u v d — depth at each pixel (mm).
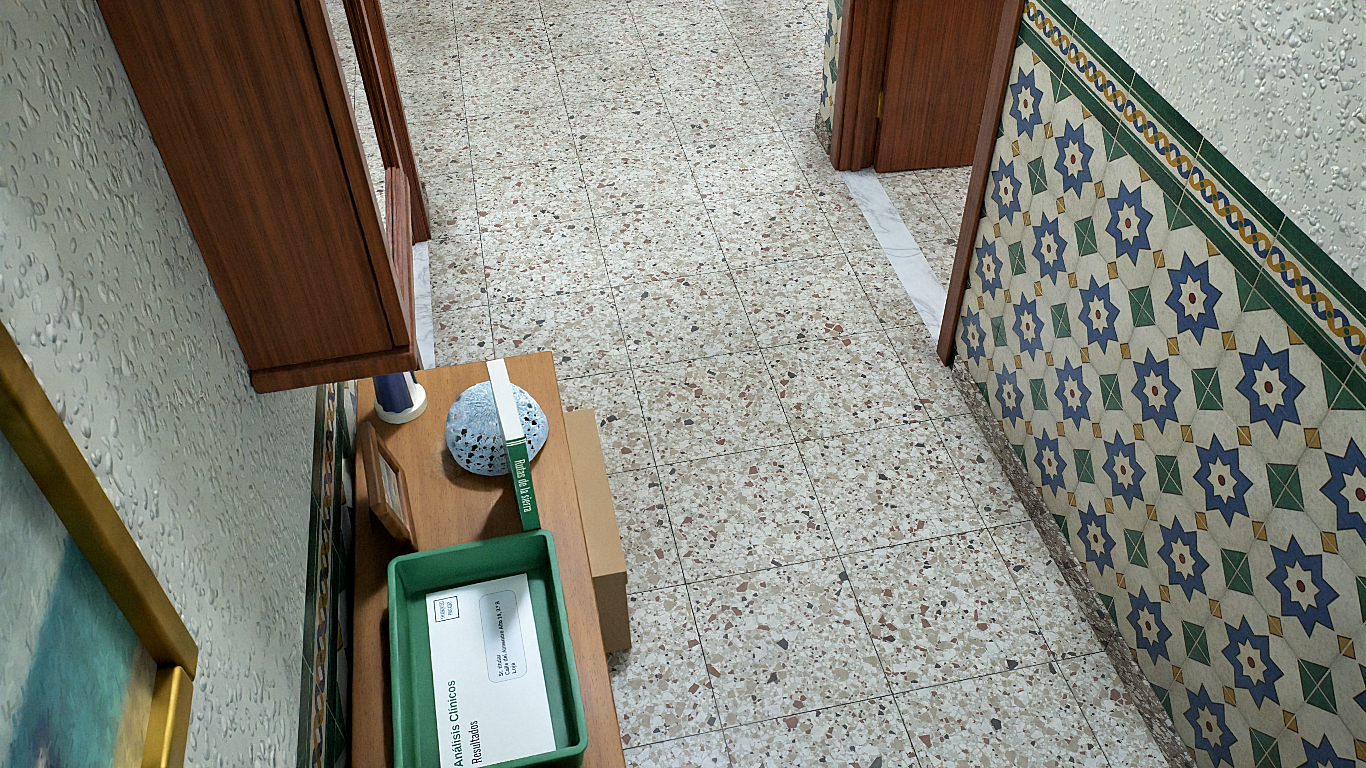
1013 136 2144
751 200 3192
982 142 2257
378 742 1055
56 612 508
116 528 559
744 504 2364
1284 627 1560
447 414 1305
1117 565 2005
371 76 1040
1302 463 1468
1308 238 1391
